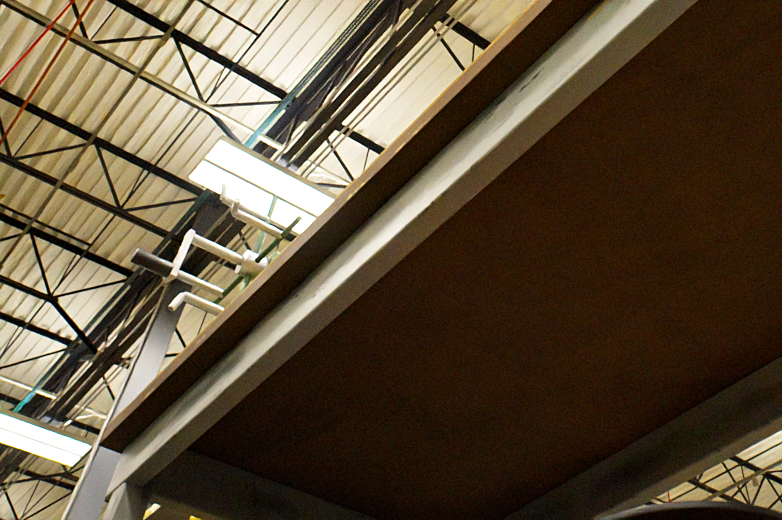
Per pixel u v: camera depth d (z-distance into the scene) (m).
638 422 1.178
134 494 1.123
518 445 1.214
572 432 1.193
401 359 1.091
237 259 1.381
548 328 1.052
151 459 1.094
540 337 1.063
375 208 0.927
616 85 0.825
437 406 1.155
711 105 0.840
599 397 1.142
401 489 1.288
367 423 1.180
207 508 1.181
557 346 1.074
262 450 1.222
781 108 0.842
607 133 0.862
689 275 0.993
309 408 1.158
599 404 1.152
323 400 1.147
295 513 1.259
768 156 0.880
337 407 1.156
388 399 1.145
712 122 0.853
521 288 1.007
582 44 0.742
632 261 0.978
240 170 6.627
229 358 1.055
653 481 1.137
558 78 0.742
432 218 0.827
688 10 0.774
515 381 1.120
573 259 0.976
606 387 1.128
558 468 1.251
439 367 1.101
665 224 0.941
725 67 0.812
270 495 1.253
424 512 1.330
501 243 0.960
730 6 0.771
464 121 0.853
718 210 0.928
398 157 0.882
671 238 0.955
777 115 0.848
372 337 1.064
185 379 1.118
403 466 1.248
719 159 0.883
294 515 1.256
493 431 1.192
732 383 1.122
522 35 0.790
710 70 0.814
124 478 1.129
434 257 0.974
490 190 0.910
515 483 1.277
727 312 1.033
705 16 0.777
